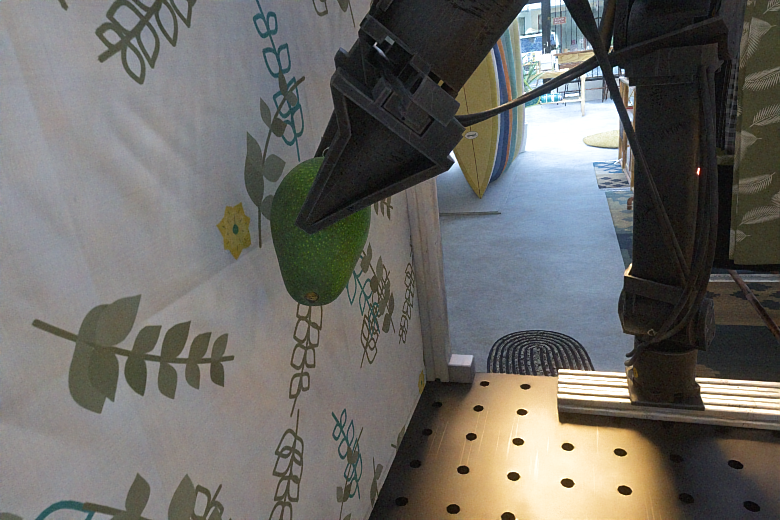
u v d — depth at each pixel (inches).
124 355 8.90
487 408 24.83
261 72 12.85
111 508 8.64
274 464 13.39
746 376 73.22
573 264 117.63
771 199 61.23
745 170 61.02
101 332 8.46
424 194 23.83
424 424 24.29
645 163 15.72
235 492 11.83
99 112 8.43
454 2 9.27
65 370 7.86
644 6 16.97
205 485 10.86
